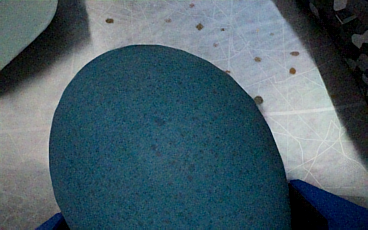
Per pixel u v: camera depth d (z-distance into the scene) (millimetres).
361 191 151
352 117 154
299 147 153
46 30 160
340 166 152
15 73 159
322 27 145
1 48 144
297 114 154
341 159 153
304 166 153
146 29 159
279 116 154
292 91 155
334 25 137
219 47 157
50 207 154
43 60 159
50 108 157
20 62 159
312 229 103
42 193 155
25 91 158
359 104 154
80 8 160
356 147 153
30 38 143
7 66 159
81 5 160
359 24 131
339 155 153
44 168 155
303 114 154
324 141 153
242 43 157
